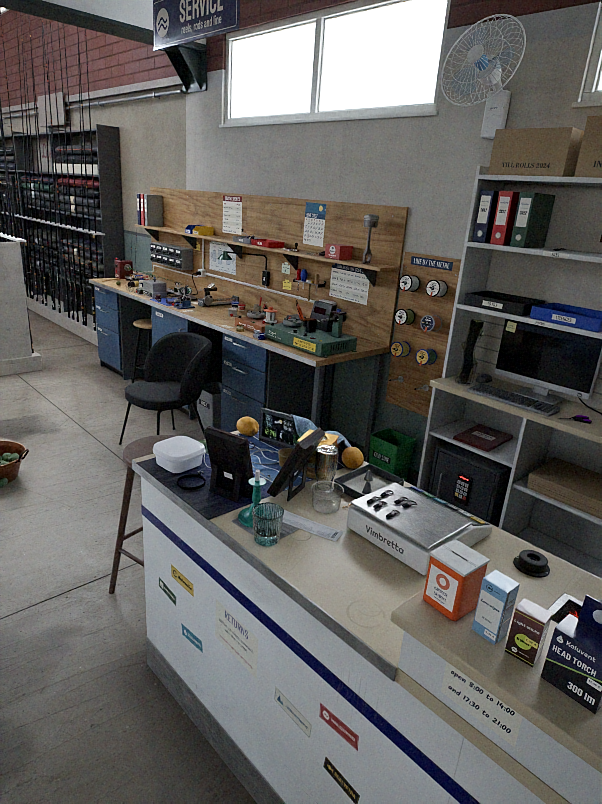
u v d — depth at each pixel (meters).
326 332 3.589
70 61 6.330
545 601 1.352
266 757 1.655
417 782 1.183
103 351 5.584
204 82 4.602
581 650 0.863
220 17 2.696
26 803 1.705
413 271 3.439
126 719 1.994
